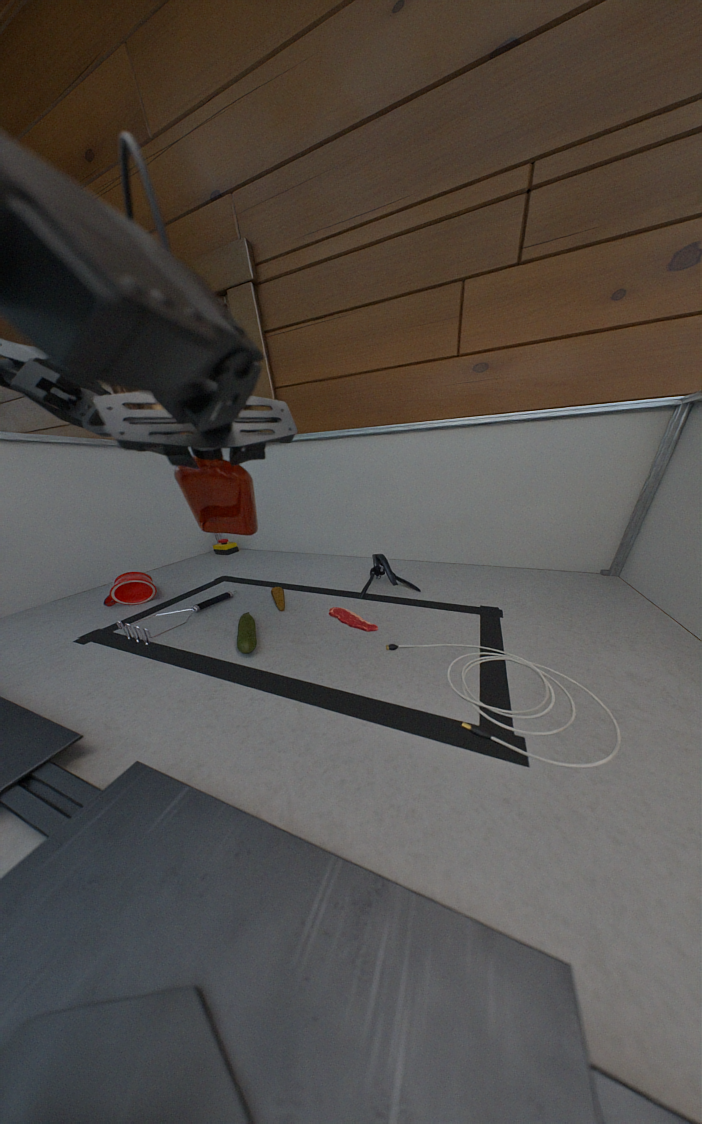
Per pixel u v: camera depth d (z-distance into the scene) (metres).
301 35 0.570
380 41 0.539
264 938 0.174
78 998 0.156
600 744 0.321
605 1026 0.161
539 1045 0.138
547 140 0.527
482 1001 0.150
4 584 0.695
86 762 0.326
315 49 0.570
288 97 0.614
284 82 0.605
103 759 0.328
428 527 0.921
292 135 0.639
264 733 0.353
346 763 0.312
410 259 0.669
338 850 0.241
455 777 0.293
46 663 0.510
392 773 0.300
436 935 0.172
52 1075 0.133
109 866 0.209
